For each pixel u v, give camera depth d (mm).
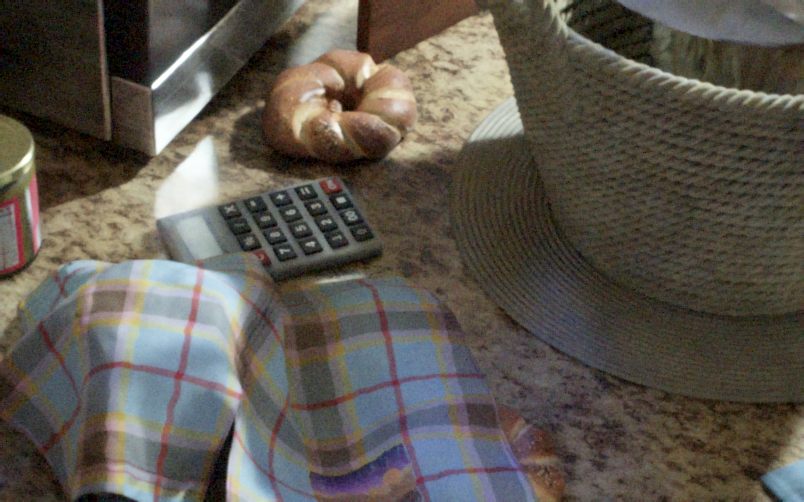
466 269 1519
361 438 1374
